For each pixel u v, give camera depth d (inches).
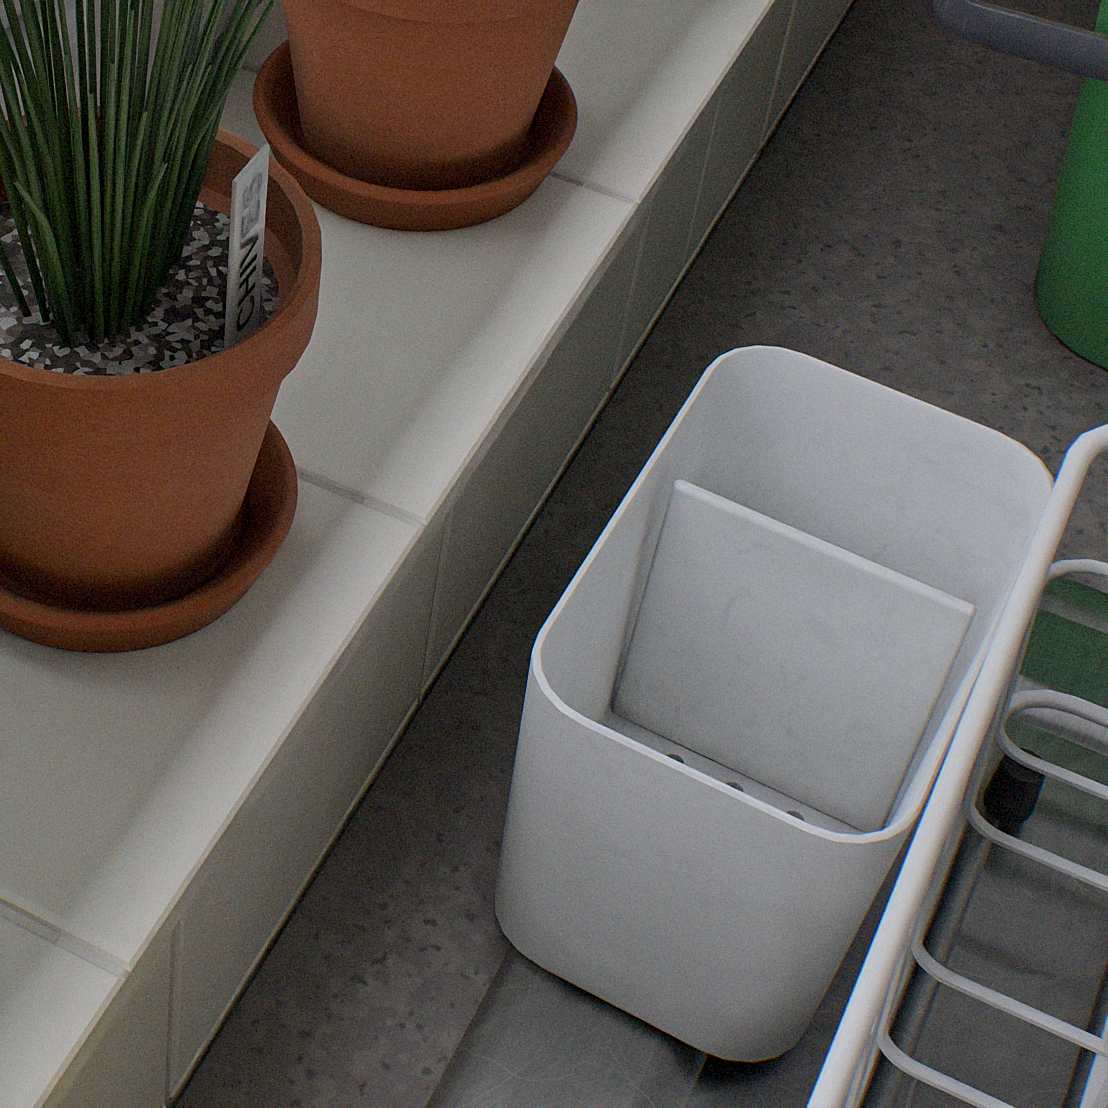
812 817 25.83
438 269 24.50
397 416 22.87
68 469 18.94
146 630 20.14
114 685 20.36
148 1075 22.37
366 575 21.33
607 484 29.89
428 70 23.44
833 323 32.21
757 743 25.76
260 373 18.61
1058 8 37.92
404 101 23.85
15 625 20.39
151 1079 22.52
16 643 20.69
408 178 24.75
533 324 23.88
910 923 19.57
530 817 23.02
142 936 18.51
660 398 31.07
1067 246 31.01
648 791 21.59
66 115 19.14
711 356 31.69
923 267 33.11
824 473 25.88
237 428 19.22
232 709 20.18
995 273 33.04
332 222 25.04
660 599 25.25
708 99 26.86
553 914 23.66
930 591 23.21
